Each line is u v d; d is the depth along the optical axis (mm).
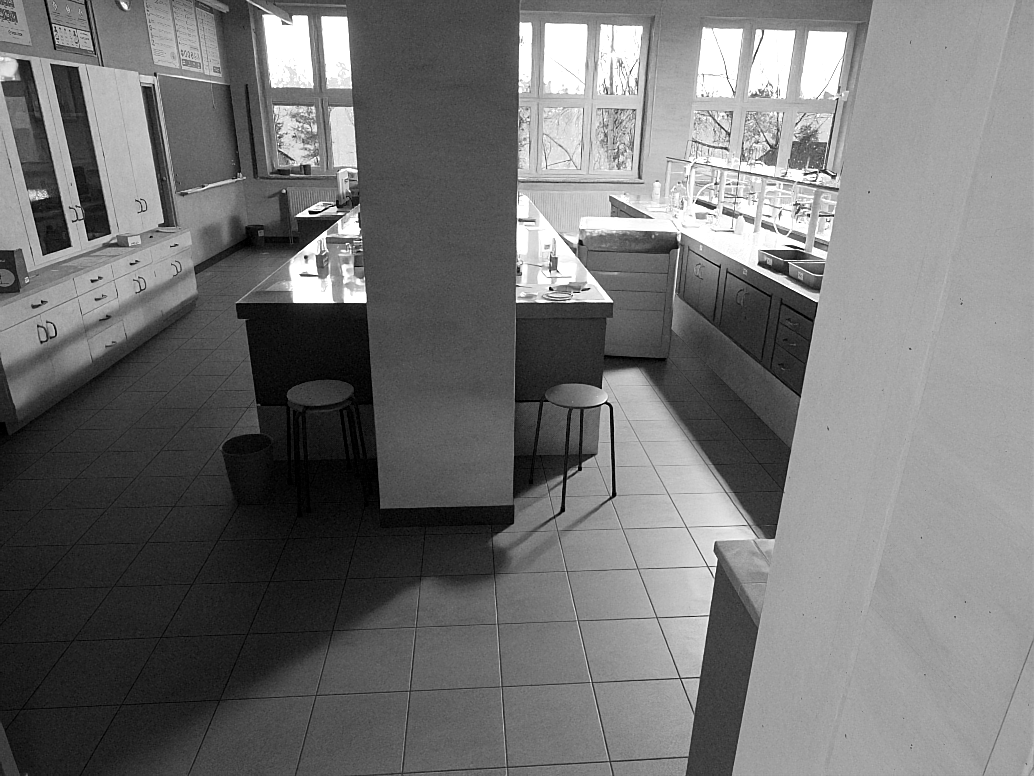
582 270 4202
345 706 2148
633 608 2606
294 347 3455
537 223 6105
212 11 8543
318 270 4065
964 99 443
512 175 2572
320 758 1972
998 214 374
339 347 3473
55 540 2954
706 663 1533
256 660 2323
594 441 3786
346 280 3828
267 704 2150
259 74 9291
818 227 5844
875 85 559
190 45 7842
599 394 3256
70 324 4408
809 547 677
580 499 3353
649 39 9567
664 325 5215
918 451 443
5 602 2575
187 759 1961
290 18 8819
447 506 3079
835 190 4544
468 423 2936
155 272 5664
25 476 3468
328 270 4070
